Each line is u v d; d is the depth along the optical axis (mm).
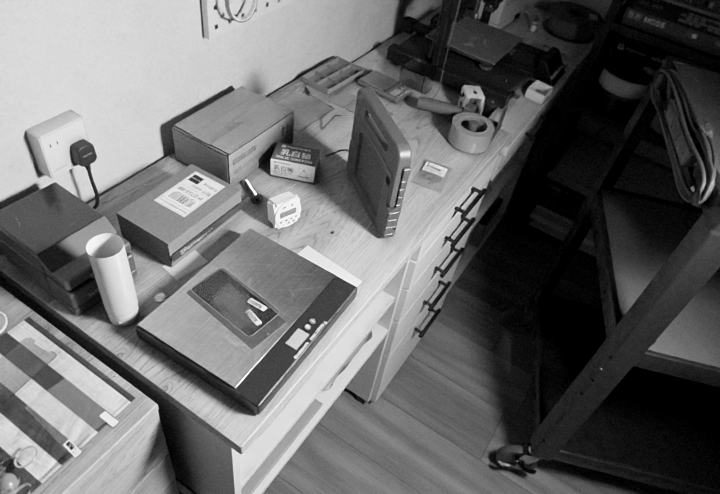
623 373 1222
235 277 962
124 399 822
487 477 1639
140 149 1159
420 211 1200
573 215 2389
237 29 1237
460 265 2159
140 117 1117
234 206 1087
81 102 984
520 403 1825
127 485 868
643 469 1503
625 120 1949
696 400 1689
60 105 951
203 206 1035
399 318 1416
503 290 2161
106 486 813
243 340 877
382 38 1860
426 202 1223
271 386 834
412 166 1306
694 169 1041
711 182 952
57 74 919
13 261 948
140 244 1016
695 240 970
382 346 1510
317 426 1679
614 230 1447
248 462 1041
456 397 1809
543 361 1714
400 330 1500
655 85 1264
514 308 1961
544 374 1681
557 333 1798
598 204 1506
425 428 1720
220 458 911
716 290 1341
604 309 1293
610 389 1273
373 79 1520
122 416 805
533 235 2406
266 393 825
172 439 1003
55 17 870
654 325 1102
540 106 1698
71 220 907
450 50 1776
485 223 2345
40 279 910
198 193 1057
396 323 1434
